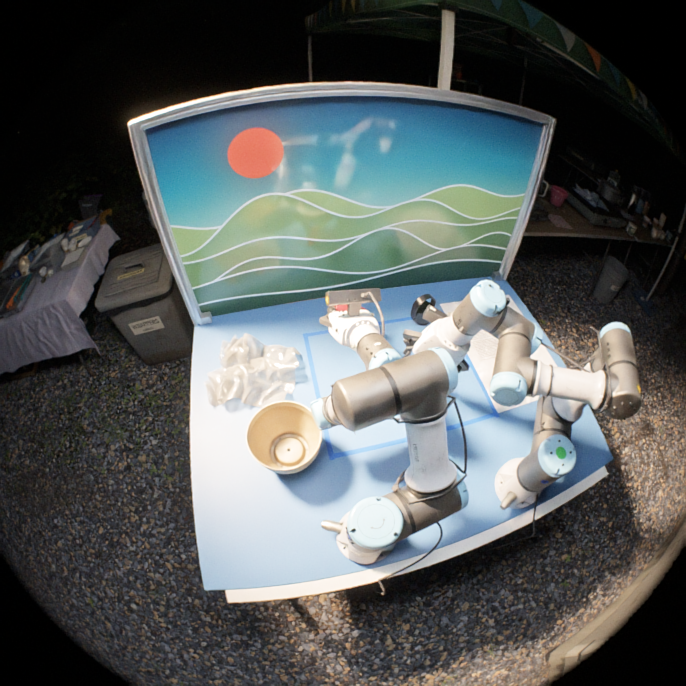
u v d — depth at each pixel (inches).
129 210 135.14
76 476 55.84
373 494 27.71
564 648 27.57
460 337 23.89
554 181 168.18
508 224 39.57
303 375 35.68
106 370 75.01
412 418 18.49
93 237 65.07
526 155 31.29
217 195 29.16
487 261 44.33
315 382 35.12
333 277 41.01
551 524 51.64
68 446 60.49
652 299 99.07
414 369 17.70
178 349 75.09
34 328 52.09
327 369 36.19
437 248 40.78
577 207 75.19
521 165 32.41
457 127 28.03
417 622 42.46
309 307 42.08
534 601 41.65
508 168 32.65
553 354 37.56
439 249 40.97
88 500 53.10
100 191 154.51
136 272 61.94
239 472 28.75
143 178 24.24
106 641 30.14
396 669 35.84
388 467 29.32
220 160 26.44
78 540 46.27
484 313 20.76
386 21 92.80
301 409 29.07
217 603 43.85
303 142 27.11
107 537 48.70
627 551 42.23
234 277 37.43
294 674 35.23
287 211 32.61
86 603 35.91
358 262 40.03
